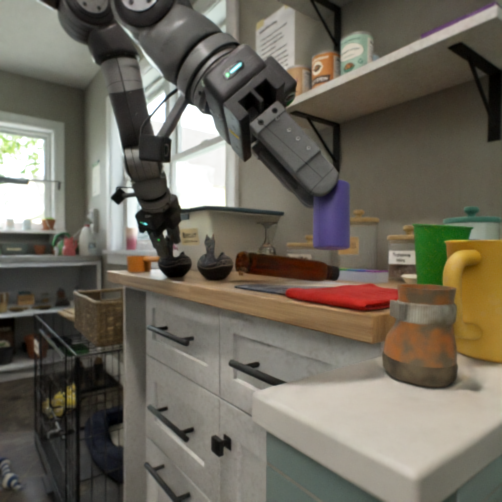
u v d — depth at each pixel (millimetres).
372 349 429
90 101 3340
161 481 824
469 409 259
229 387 665
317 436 235
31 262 2769
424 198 917
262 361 603
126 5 323
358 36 869
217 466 700
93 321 1245
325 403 268
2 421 2122
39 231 3168
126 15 327
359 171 1067
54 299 3396
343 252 936
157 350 916
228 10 1562
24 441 1903
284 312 510
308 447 242
